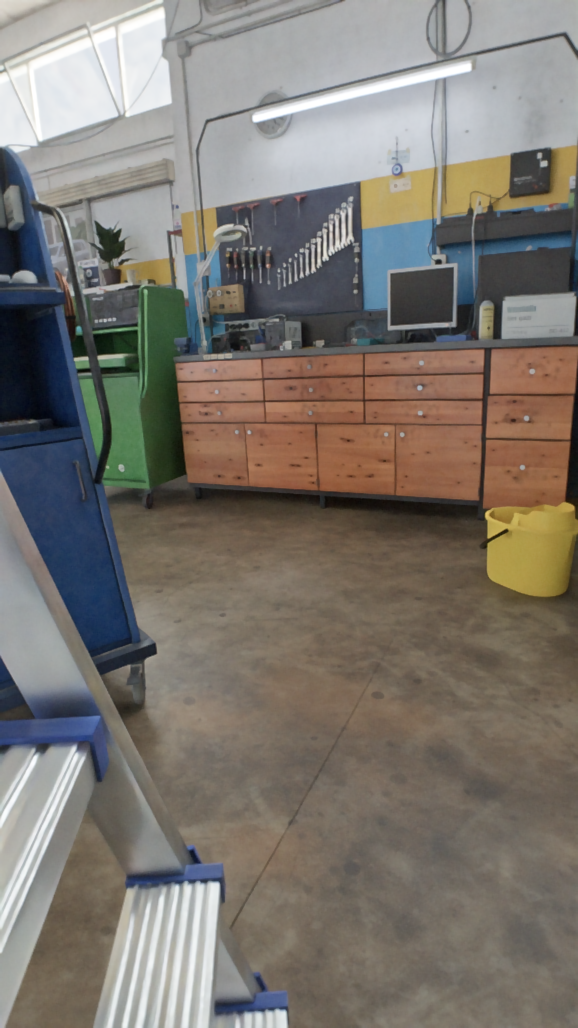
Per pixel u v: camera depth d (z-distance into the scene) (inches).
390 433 115.56
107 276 212.73
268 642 71.82
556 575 78.45
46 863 13.66
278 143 132.36
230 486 137.47
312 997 31.42
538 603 77.84
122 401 133.16
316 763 50.27
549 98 107.16
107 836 20.47
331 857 40.65
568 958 32.45
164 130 200.65
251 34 127.44
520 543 79.27
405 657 66.55
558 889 36.88
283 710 58.05
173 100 140.25
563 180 110.33
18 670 18.05
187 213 147.78
